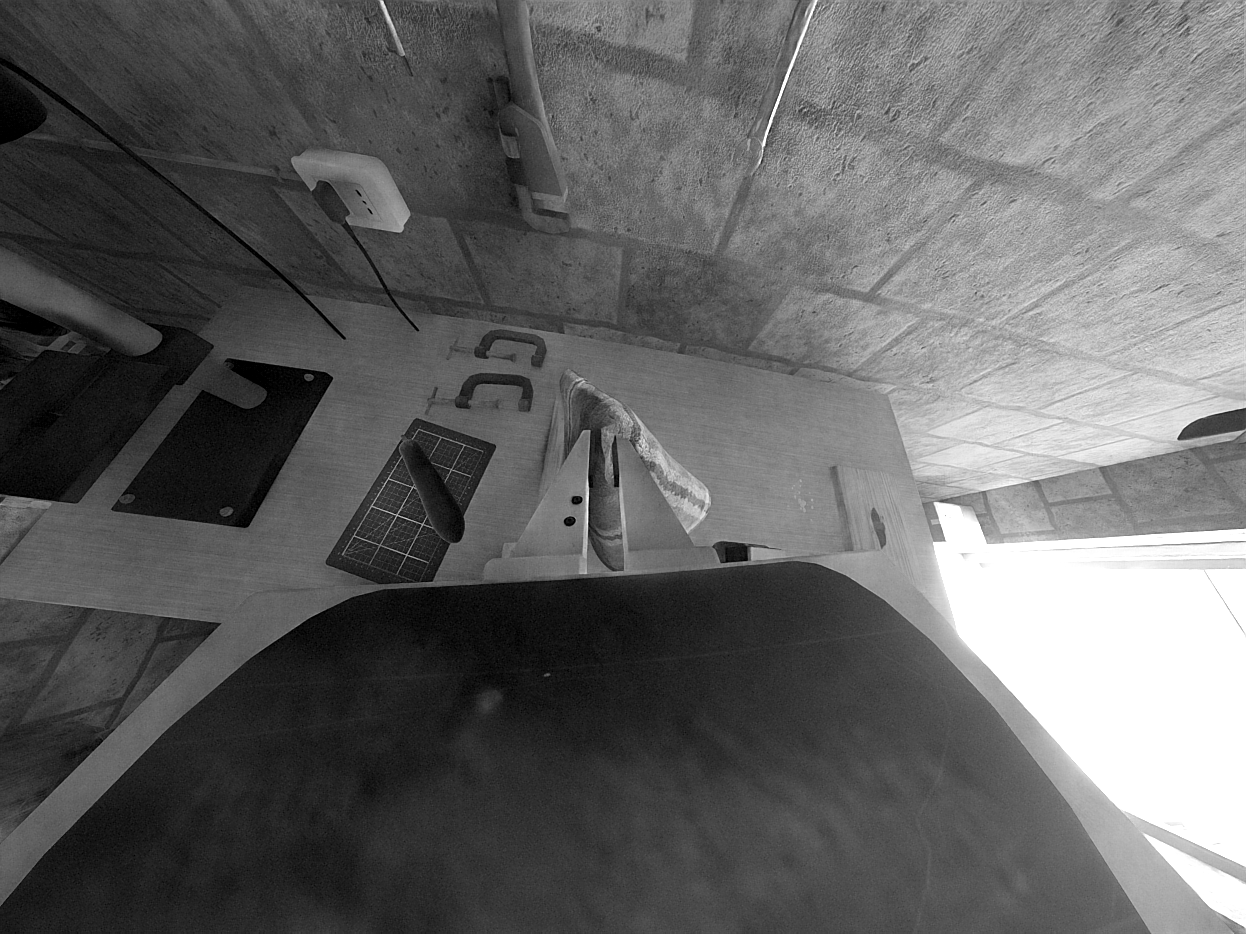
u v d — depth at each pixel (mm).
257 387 462
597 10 250
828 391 691
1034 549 1260
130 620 779
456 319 616
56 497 261
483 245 469
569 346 630
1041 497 1101
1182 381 567
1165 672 1465
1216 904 682
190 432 434
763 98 278
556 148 346
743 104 297
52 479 266
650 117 314
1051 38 233
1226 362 511
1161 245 359
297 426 470
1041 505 1098
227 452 431
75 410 293
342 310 585
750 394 651
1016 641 1413
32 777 494
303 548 417
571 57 277
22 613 612
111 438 289
